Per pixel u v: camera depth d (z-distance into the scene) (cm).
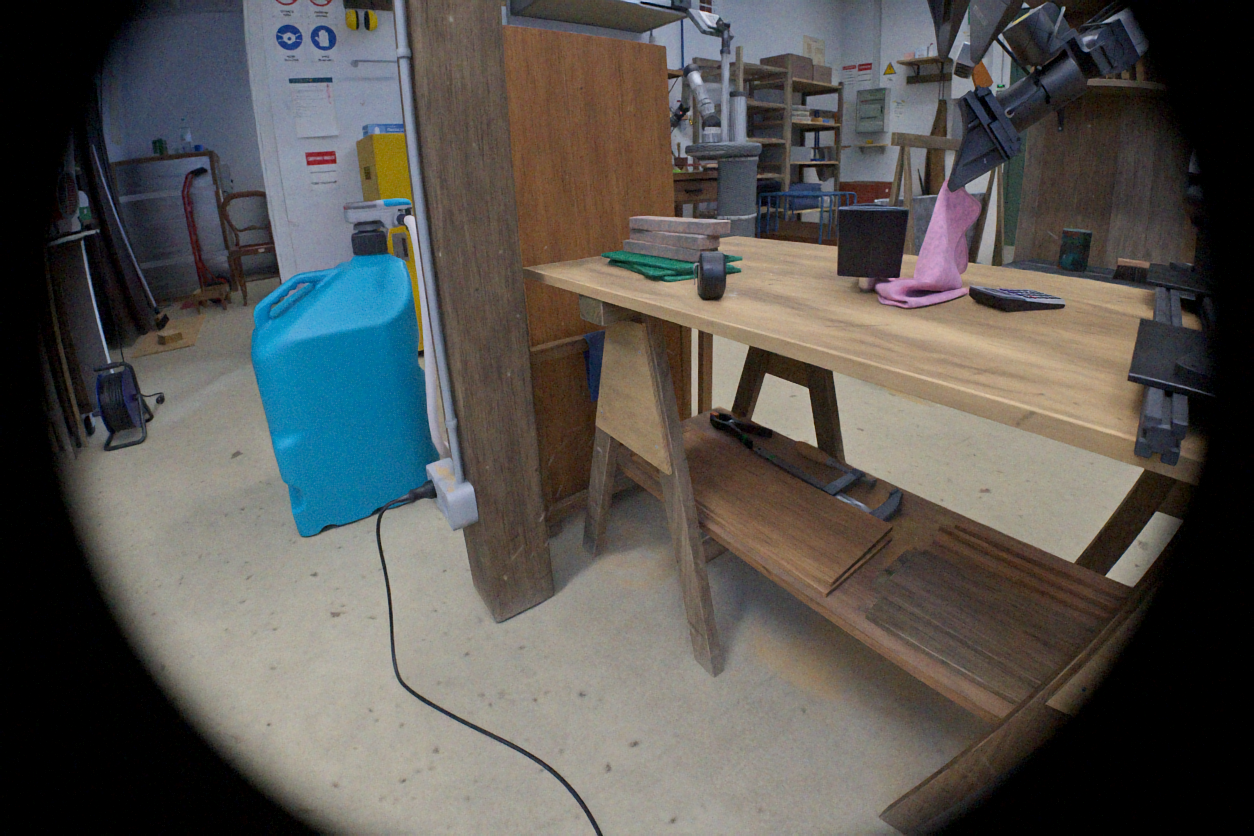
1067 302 62.9
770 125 409.9
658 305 68.1
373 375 129.0
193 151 436.8
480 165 79.9
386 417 133.2
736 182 291.0
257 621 99.2
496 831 63.3
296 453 121.1
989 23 49.1
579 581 113.2
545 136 116.0
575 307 128.0
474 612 104.7
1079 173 182.9
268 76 228.7
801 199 429.0
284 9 225.0
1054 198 192.5
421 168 78.9
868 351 48.4
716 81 399.7
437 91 73.5
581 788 70.1
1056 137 186.8
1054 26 53.4
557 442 131.1
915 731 74.5
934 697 80.0
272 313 138.5
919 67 431.5
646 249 95.2
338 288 127.7
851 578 75.9
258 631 96.7
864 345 50.1
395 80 264.8
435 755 74.6
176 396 217.7
